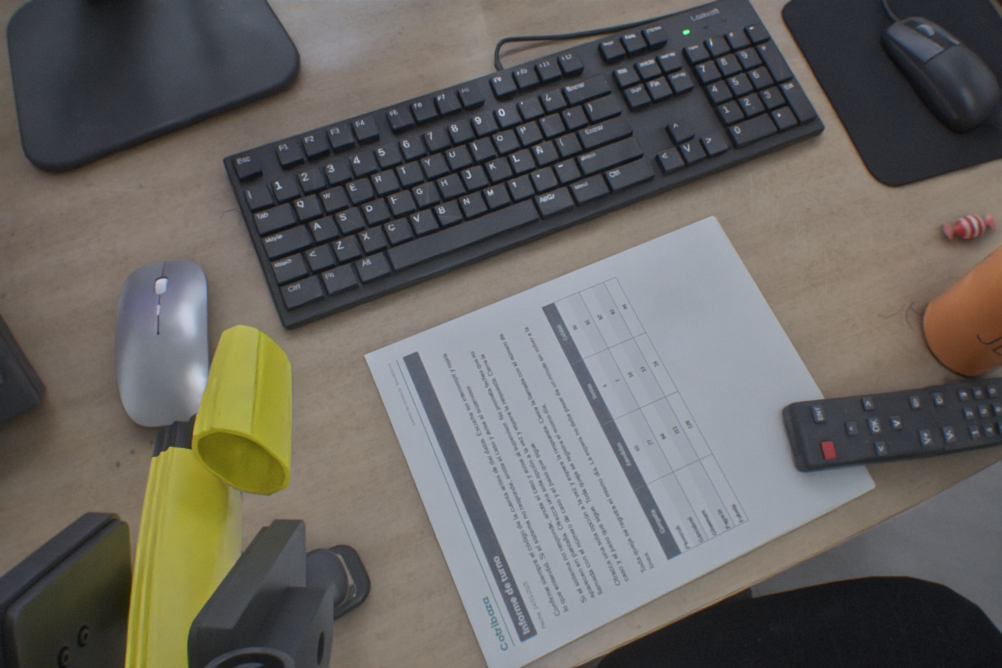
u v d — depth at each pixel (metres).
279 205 0.516
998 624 1.177
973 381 0.505
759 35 0.595
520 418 0.494
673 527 0.475
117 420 0.479
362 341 0.507
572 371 0.508
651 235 0.550
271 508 0.465
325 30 0.598
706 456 0.493
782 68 0.587
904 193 0.577
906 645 0.704
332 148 0.534
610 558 0.466
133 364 0.469
